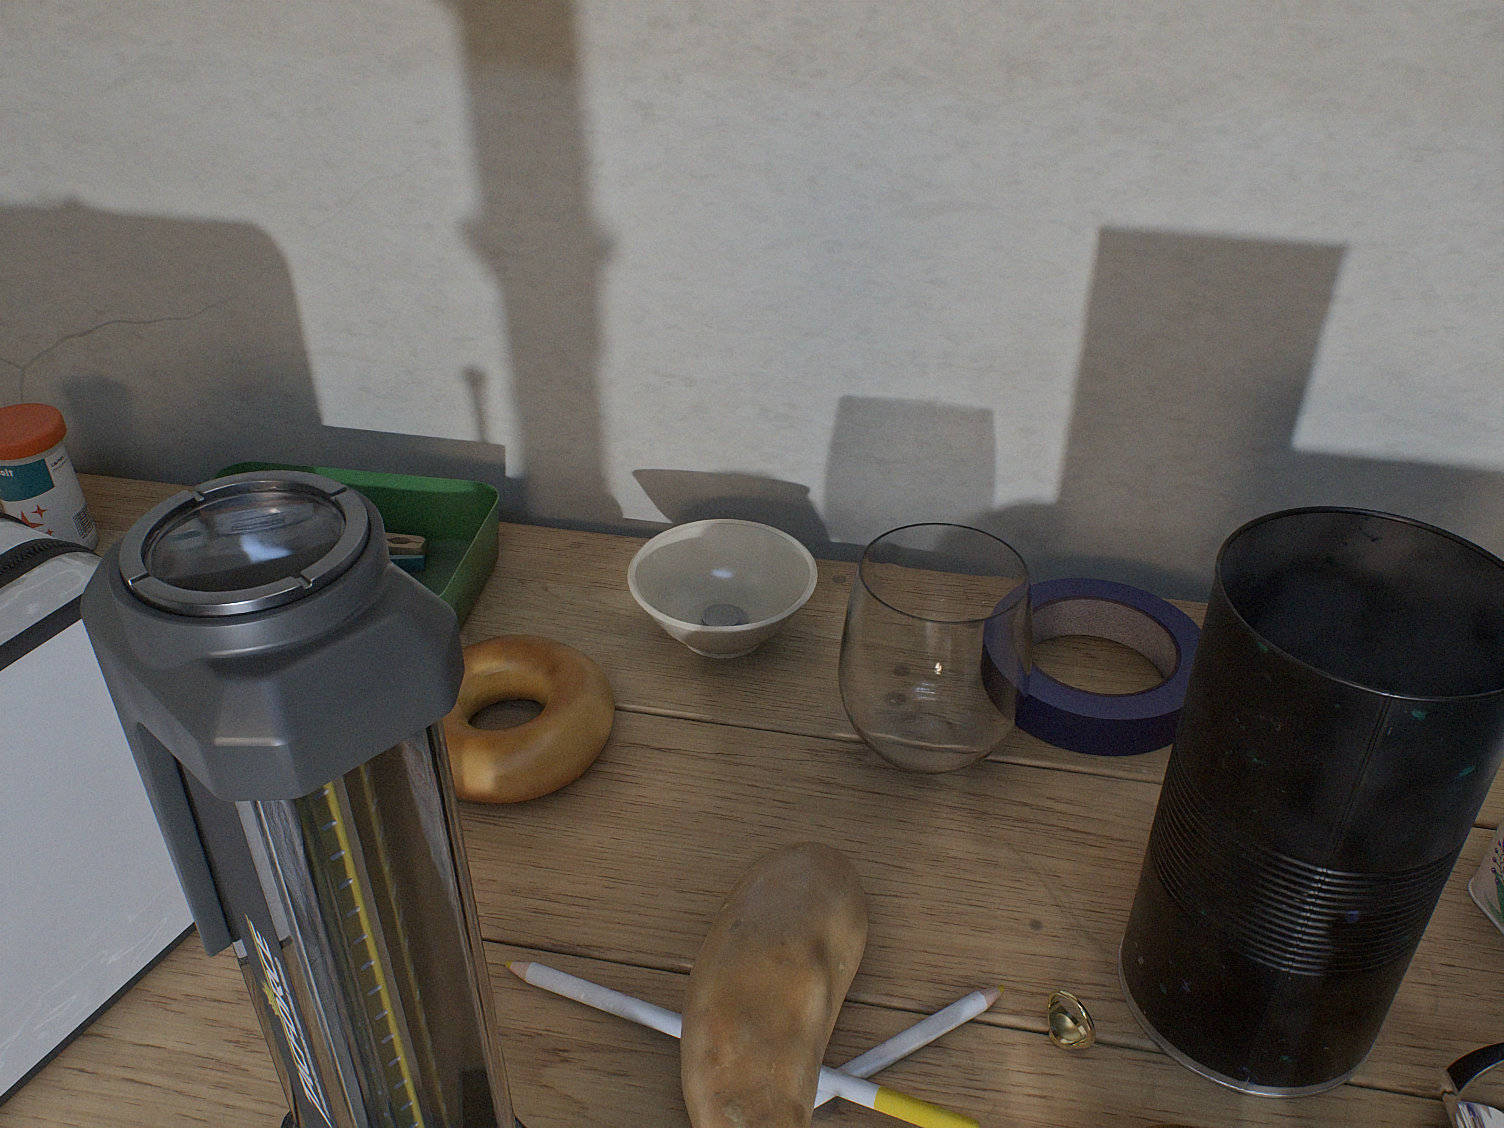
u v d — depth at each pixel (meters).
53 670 0.465
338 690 0.181
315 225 0.748
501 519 0.844
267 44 0.692
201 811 0.215
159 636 0.179
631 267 0.725
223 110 0.719
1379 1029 0.508
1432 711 0.390
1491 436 0.686
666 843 0.607
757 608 0.734
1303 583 0.485
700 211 0.699
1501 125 0.601
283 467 0.785
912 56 0.634
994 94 0.636
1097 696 0.649
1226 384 0.698
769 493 0.793
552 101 0.680
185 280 0.786
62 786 0.480
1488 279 0.641
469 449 0.817
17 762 0.461
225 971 0.550
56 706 0.469
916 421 0.746
